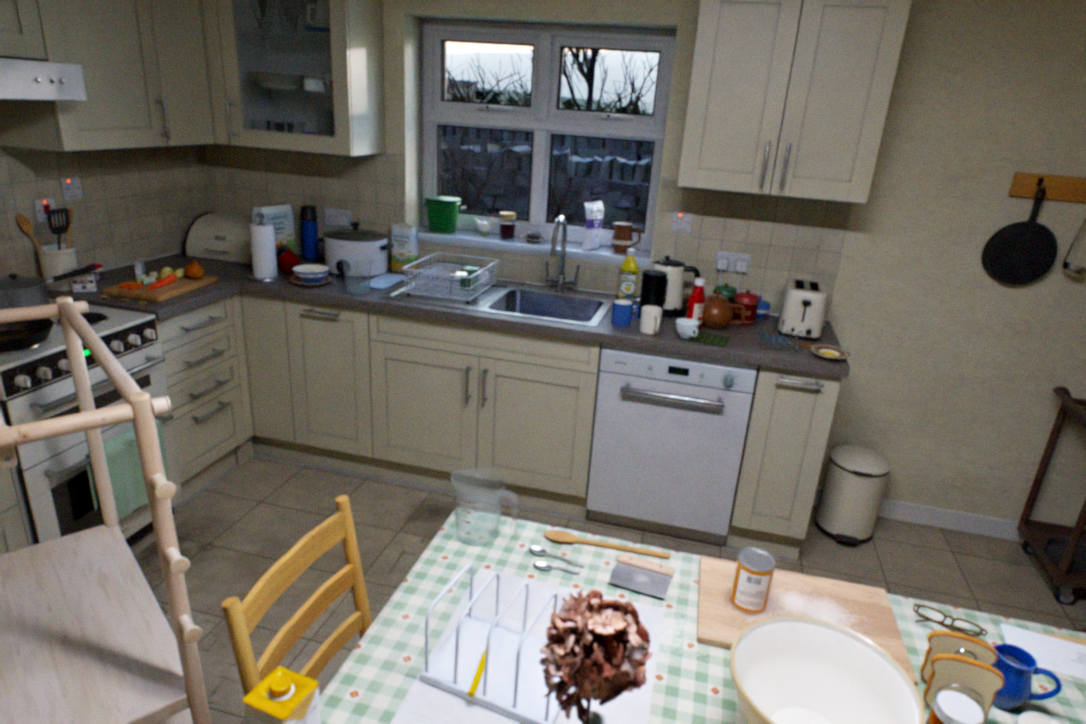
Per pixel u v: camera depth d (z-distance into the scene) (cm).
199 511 295.0
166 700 157.1
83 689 158.4
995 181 271.2
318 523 292.5
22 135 245.0
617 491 290.3
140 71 269.6
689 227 303.6
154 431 137.4
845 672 120.4
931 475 315.6
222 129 309.7
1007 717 122.7
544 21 301.3
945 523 319.7
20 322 228.8
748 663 119.4
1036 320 283.9
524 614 129.1
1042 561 281.0
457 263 337.0
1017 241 268.9
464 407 296.4
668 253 310.5
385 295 294.2
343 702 116.4
